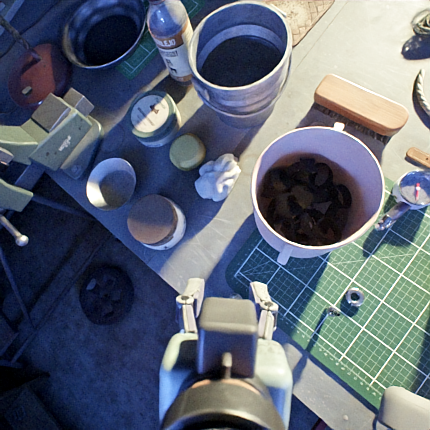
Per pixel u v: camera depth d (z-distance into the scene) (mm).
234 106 436
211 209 510
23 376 1538
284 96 524
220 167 479
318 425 1035
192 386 103
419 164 452
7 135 479
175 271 501
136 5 612
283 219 422
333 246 308
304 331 436
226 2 596
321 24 538
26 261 1682
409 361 399
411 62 487
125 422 1376
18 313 1623
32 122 528
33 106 631
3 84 688
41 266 1653
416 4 507
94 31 650
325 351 424
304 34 537
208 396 89
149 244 464
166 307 1449
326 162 413
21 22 720
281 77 422
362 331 419
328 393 415
